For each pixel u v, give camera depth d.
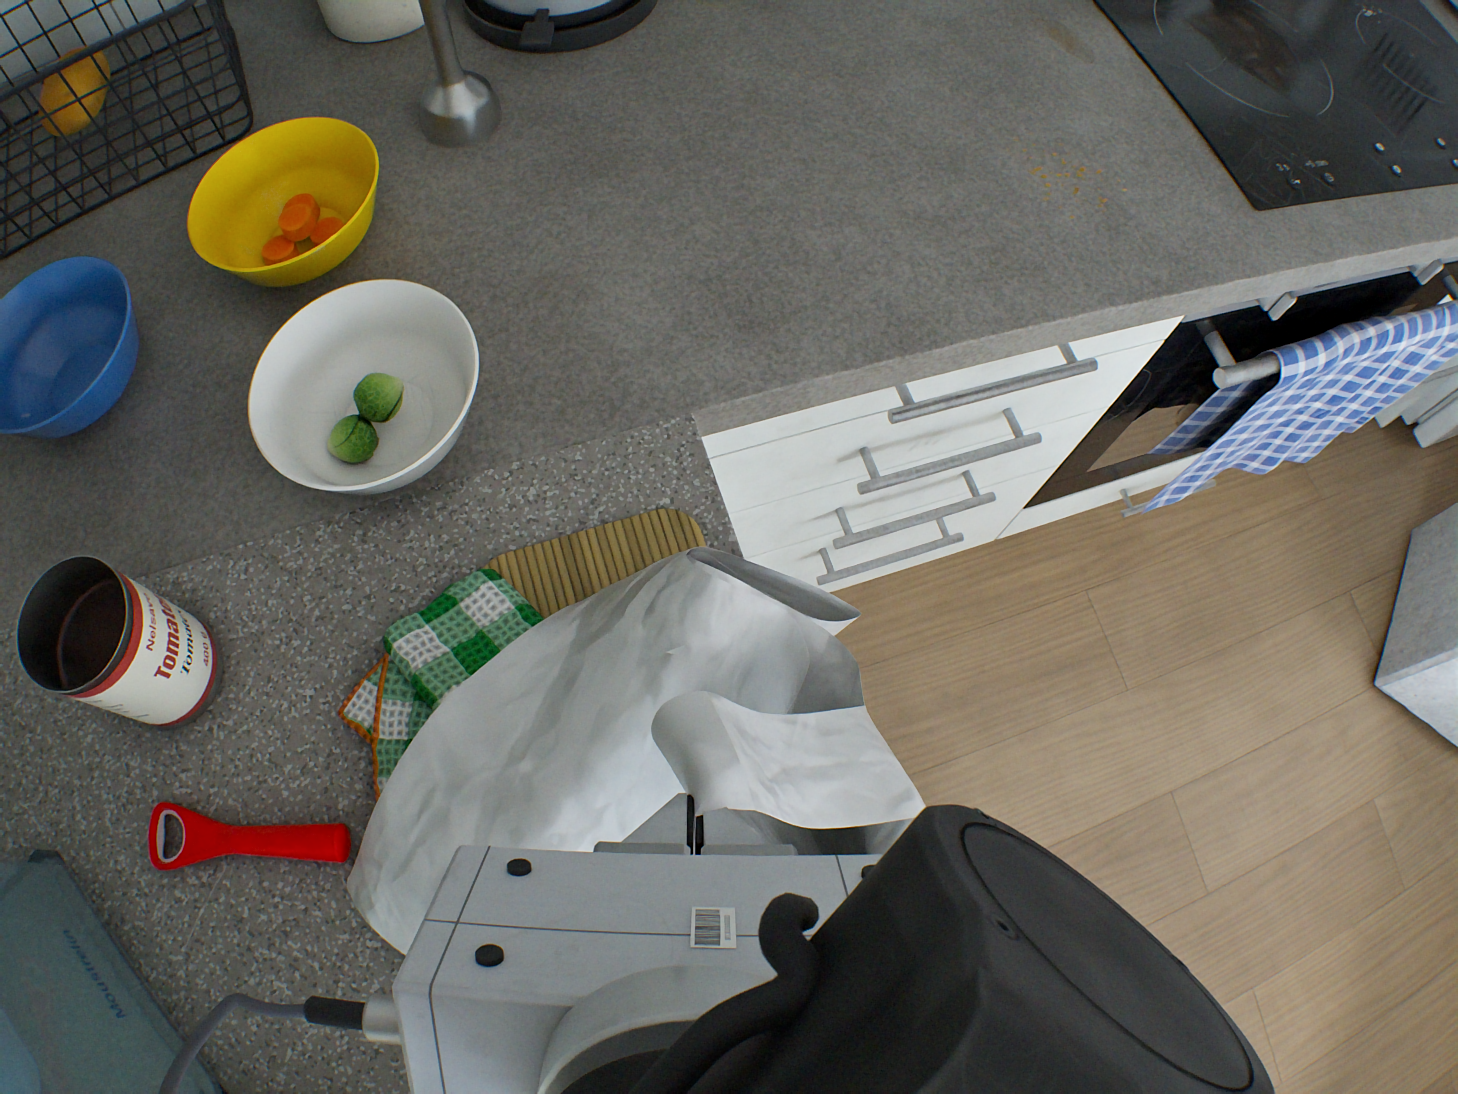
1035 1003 0.068
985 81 0.692
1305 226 0.654
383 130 0.655
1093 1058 0.064
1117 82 0.703
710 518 0.541
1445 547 1.391
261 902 0.452
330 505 0.539
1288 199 0.659
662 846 0.233
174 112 0.670
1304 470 1.595
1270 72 0.724
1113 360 0.828
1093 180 0.655
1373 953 1.259
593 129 0.655
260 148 0.580
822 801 0.326
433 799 0.432
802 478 0.865
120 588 0.453
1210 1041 0.085
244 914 0.449
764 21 0.710
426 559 0.528
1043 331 0.610
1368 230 0.659
